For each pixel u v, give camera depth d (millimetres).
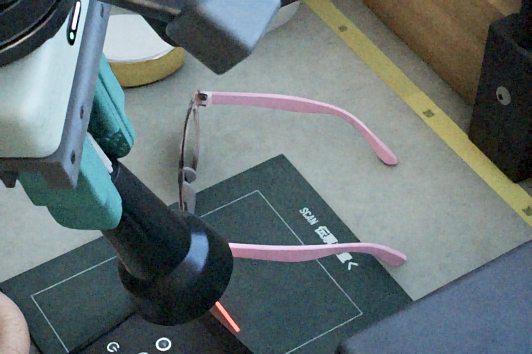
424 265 810
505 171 857
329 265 804
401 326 600
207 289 609
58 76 448
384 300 788
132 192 566
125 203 564
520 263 626
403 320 602
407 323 601
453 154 873
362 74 922
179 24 414
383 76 920
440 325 601
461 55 888
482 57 868
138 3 418
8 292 786
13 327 745
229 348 729
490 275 621
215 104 899
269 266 803
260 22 413
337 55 934
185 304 607
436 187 853
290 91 909
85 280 793
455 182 856
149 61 892
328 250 769
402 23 936
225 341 732
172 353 725
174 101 900
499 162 858
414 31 927
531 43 790
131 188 565
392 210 839
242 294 788
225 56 416
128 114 891
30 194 525
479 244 822
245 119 890
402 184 854
